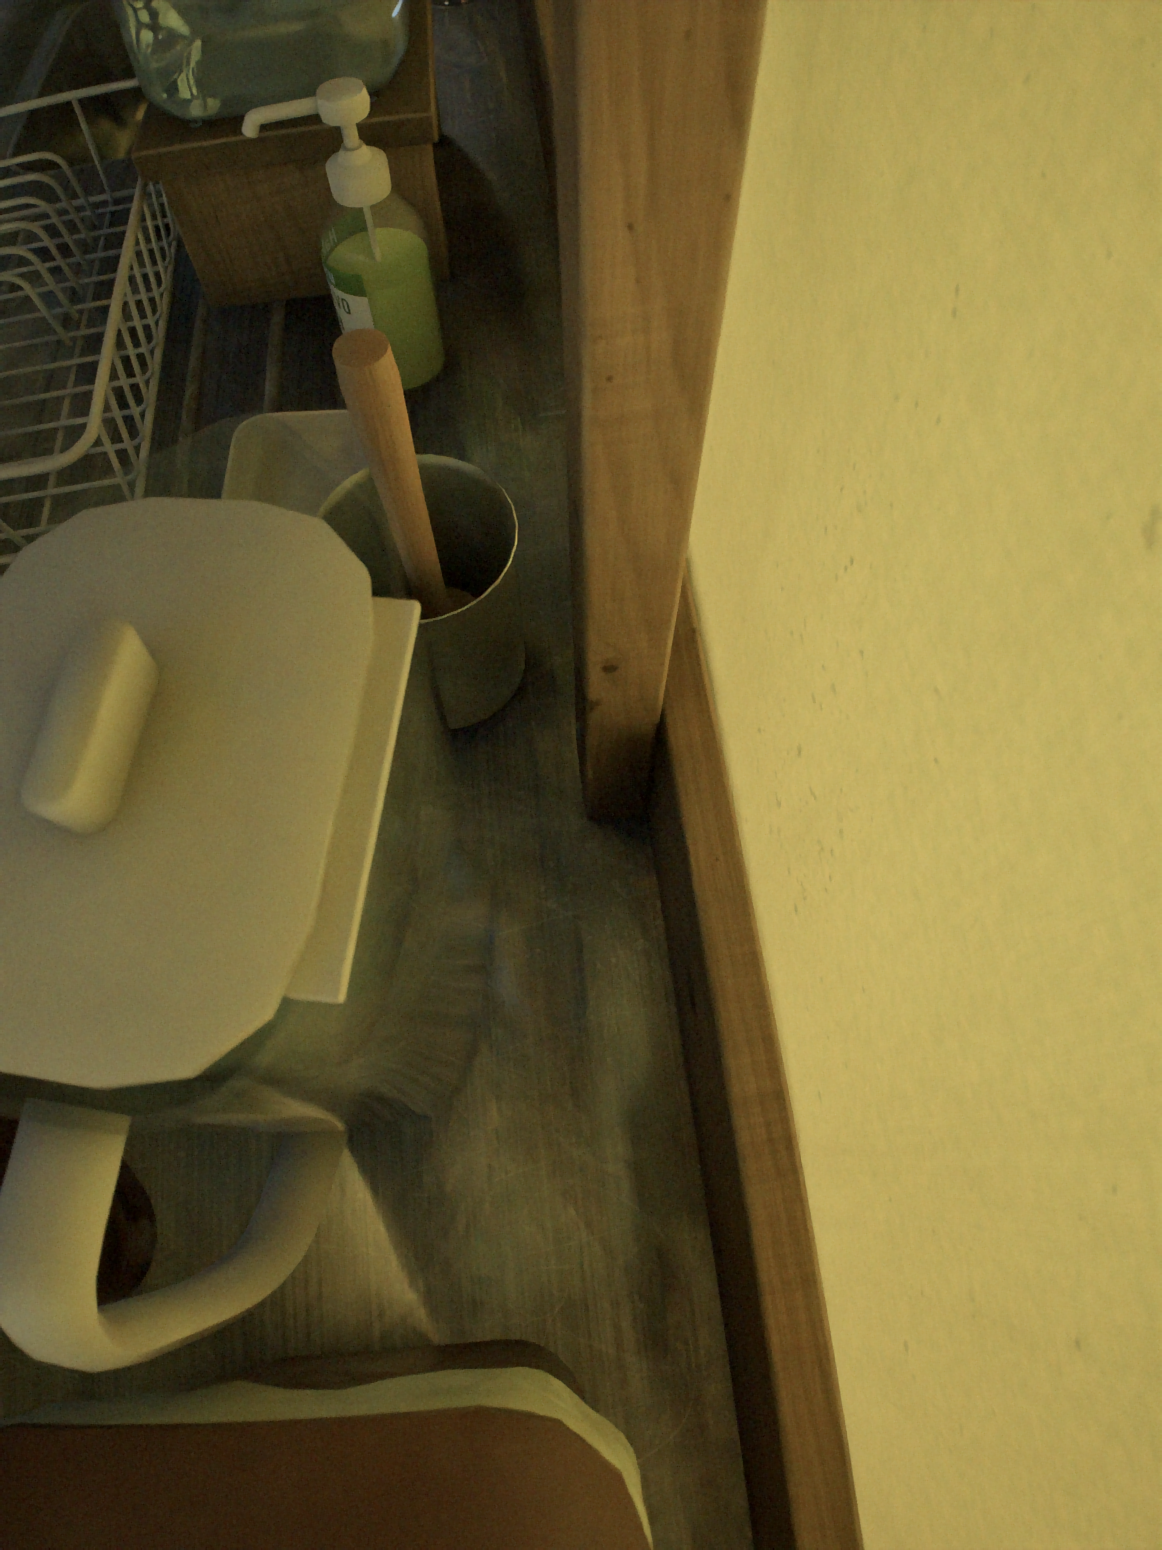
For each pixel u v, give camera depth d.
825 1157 0.525
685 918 0.343
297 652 0.186
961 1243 0.331
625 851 0.438
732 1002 0.301
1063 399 0.217
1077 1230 0.246
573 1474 0.177
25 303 0.611
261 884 0.167
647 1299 0.360
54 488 0.511
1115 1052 0.224
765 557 0.529
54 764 0.160
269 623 0.189
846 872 0.438
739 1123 0.285
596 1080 0.395
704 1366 0.349
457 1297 0.361
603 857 0.437
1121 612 0.207
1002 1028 0.289
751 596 0.574
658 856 0.412
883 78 0.286
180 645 0.187
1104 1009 0.229
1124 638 0.207
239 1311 0.234
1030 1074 0.272
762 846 0.611
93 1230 0.161
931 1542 0.371
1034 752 0.254
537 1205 0.375
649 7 0.121
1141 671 0.202
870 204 0.315
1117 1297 0.225
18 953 0.161
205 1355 0.351
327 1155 0.322
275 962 0.164
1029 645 0.250
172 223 0.590
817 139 0.359
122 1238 0.343
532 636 0.488
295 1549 0.165
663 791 0.367
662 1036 0.403
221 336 0.587
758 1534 0.304
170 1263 0.365
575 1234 0.370
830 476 0.399
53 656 0.186
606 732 0.349
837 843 0.447
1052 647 0.239
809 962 0.524
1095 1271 0.237
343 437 0.537
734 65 0.131
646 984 0.412
